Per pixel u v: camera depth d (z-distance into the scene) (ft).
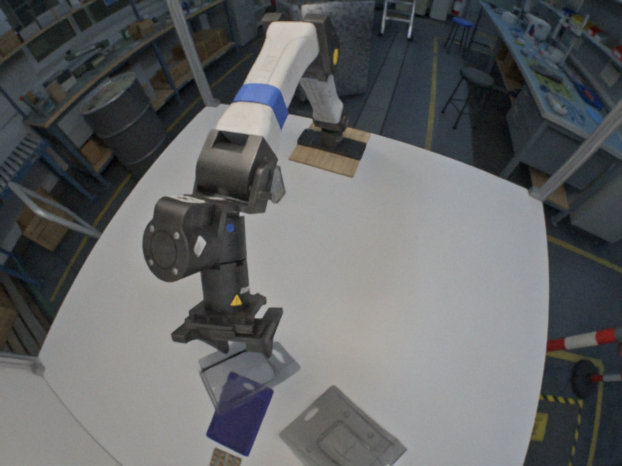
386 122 6.377
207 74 8.380
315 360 1.508
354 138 2.393
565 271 4.104
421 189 2.113
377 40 9.385
